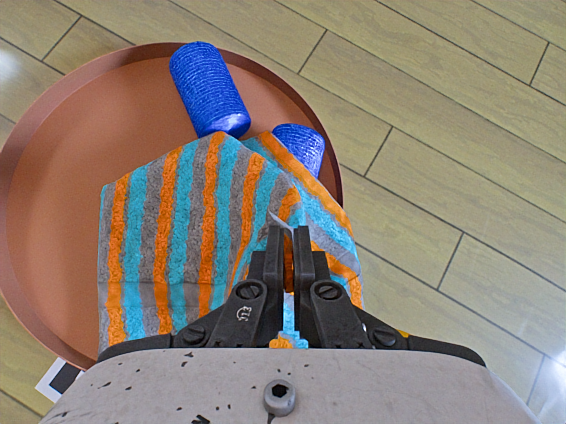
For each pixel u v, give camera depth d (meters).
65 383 0.238
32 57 0.288
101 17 0.300
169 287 0.223
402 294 0.269
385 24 0.320
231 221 0.210
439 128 0.302
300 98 0.280
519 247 0.284
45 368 0.240
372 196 0.284
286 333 0.180
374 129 0.297
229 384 0.059
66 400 0.058
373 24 0.319
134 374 0.063
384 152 0.293
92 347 0.243
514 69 0.320
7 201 0.260
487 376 0.062
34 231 0.257
